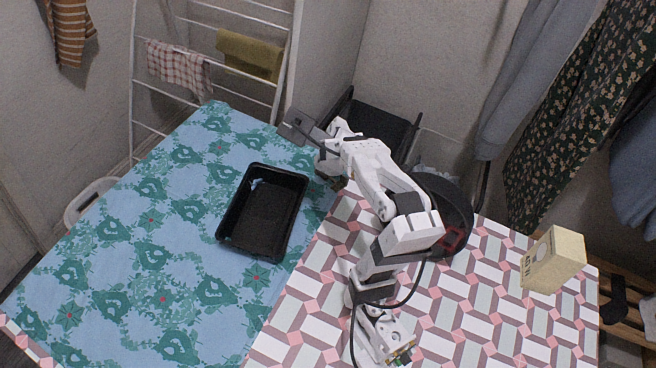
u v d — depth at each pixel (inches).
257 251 22.25
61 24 36.96
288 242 24.50
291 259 23.71
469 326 22.34
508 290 24.44
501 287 24.53
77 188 55.15
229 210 23.88
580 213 56.94
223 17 60.98
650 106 36.57
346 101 61.61
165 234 23.38
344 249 24.83
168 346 18.88
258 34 60.62
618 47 28.27
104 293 20.05
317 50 38.50
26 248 51.52
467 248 26.32
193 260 22.55
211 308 20.77
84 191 53.98
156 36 58.68
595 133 29.28
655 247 53.84
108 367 17.40
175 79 49.85
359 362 19.49
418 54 52.07
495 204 63.49
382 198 14.99
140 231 23.18
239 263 22.95
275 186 27.34
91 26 42.15
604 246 58.71
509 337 22.11
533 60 26.77
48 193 49.38
